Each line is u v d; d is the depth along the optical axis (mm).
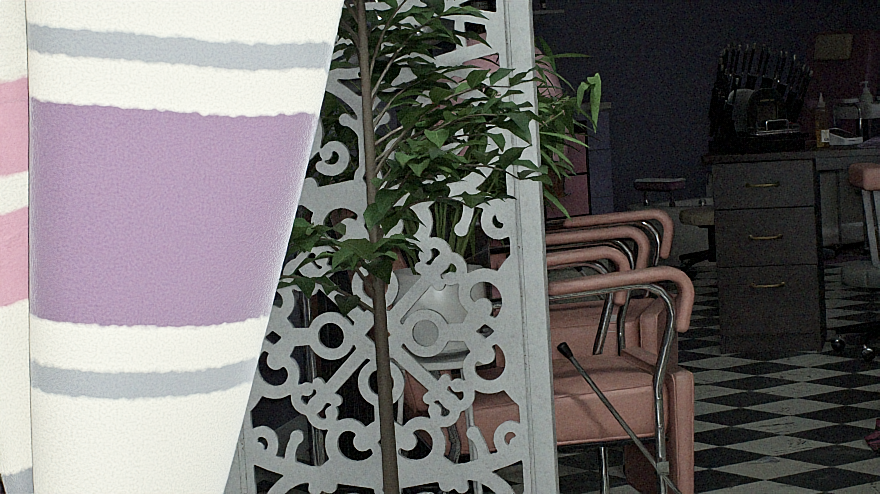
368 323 4476
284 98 925
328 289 4022
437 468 4474
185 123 906
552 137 4573
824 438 6491
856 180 6938
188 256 915
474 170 4053
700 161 12580
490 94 4718
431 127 4135
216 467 956
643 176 12368
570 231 6647
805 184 8171
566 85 12061
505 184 4740
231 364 943
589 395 4939
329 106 4717
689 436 4991
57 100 892
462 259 4420
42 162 896
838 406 7024
